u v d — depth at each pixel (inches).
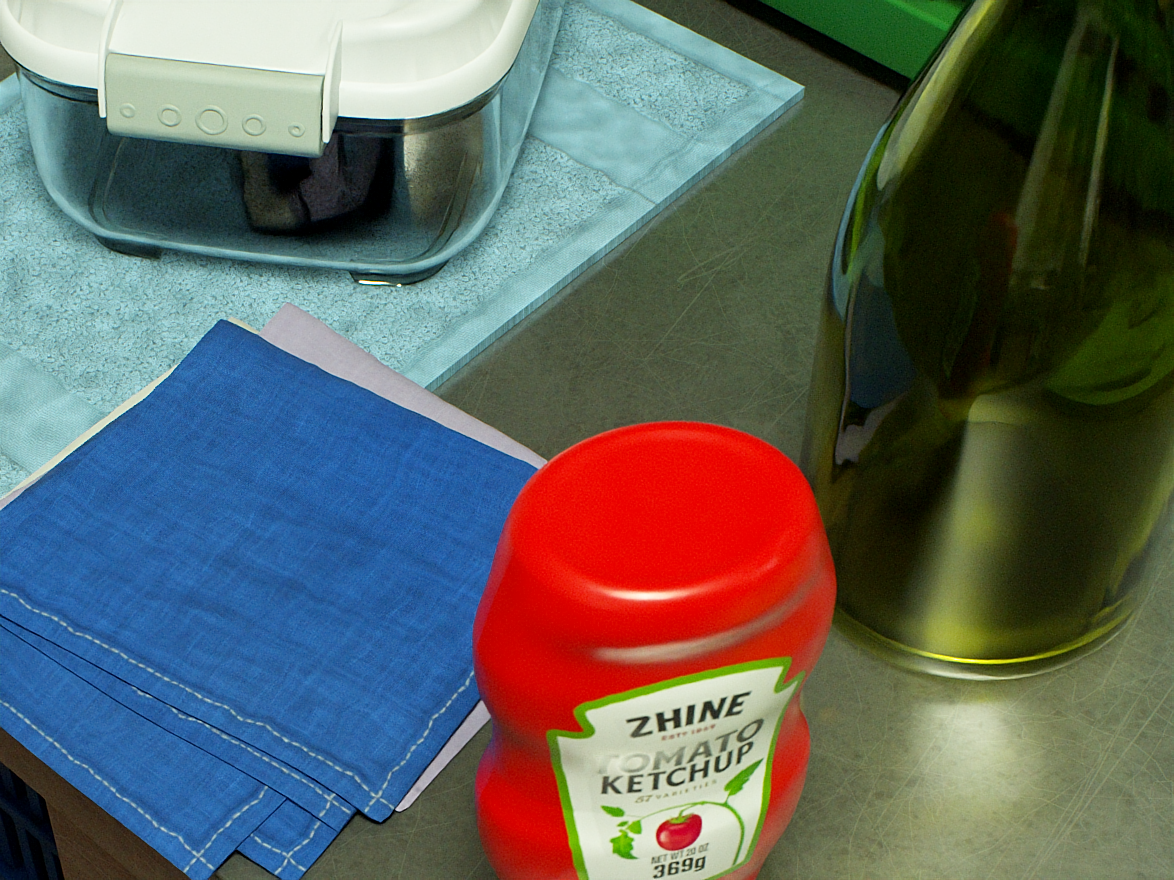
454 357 29.16
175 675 25.94
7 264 30.51
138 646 26.14
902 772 25.33
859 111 31.74
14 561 26.68
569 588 19.00
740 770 21.06
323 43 27.12
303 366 28.20
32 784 27.61
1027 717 25.69
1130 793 25.04
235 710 25.63
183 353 29.42
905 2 30.81
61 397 29.05
